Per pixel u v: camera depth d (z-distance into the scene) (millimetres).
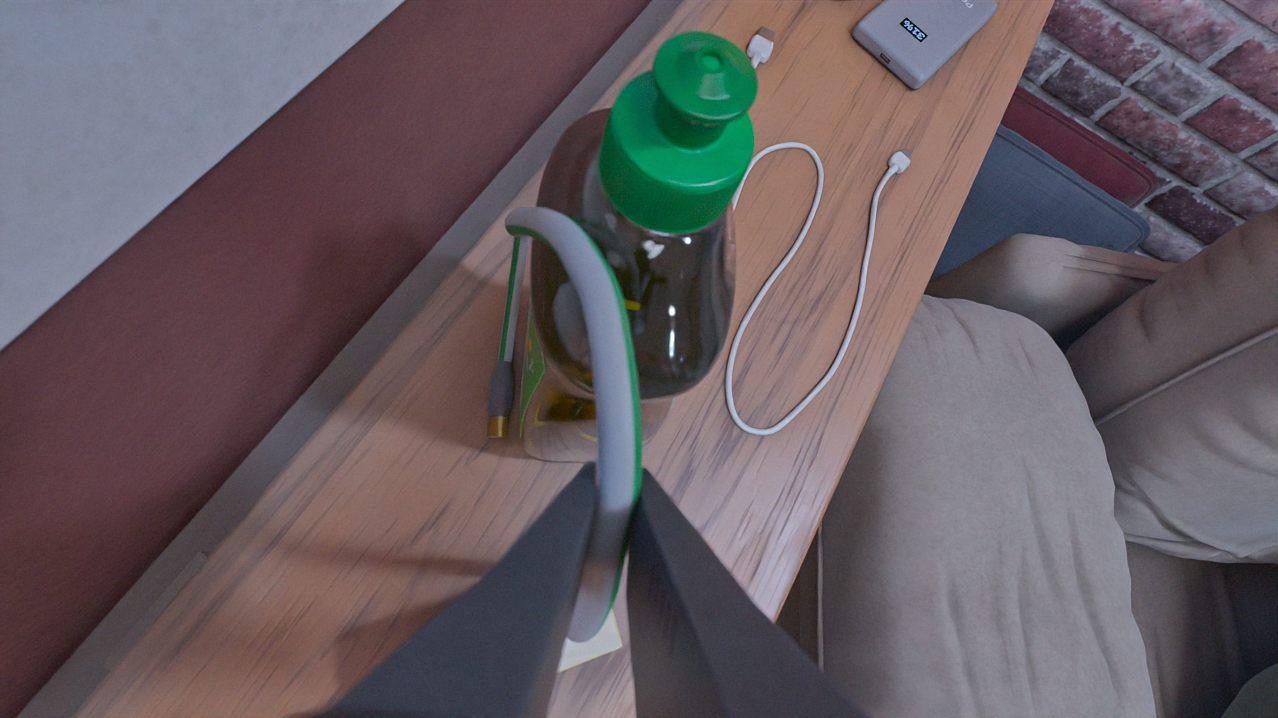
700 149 119
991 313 618
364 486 295
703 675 65
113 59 113
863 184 417
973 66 477
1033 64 991
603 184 133
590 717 283
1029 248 663
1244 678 738
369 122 226
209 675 259
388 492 296
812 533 332
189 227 178
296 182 209
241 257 206
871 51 455
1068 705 454
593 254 112
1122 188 1016
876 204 408
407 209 292
